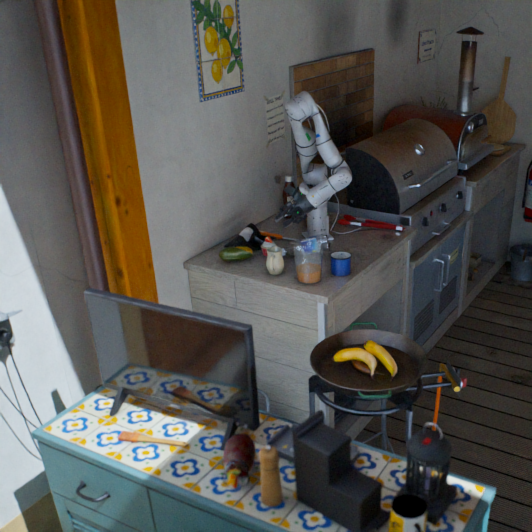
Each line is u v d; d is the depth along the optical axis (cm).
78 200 212.5
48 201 221.7
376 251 304.8
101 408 210.7
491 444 332.3
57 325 237.6
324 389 241.0
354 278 280.9
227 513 173.8
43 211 220.9
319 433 167.9
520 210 508.0
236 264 288.9
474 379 382.6
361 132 401.1
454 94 491.0
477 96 484.4
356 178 337.5
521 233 515.7
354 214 348.6
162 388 201.8
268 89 314.2
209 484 182.3
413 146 358.7
